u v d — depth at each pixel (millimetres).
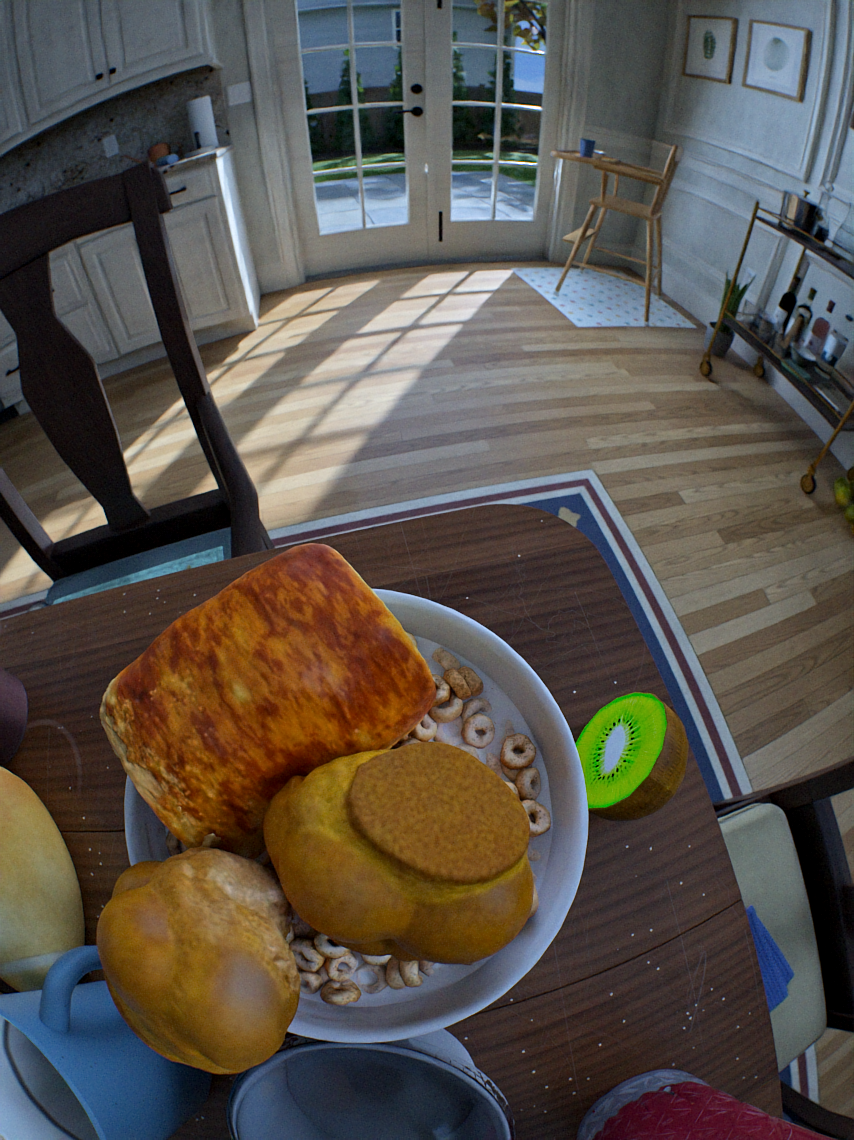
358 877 88
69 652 232
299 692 120
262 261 2068
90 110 959
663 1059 115
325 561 140
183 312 442
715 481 1365
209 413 497
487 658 176
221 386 1682
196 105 1106
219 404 1611
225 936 70
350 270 2321
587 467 1383
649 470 1382
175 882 80
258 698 115
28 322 368
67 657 230
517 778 154
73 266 1272
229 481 445
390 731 141
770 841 399
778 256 1378
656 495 1323
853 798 782
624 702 188
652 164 1836
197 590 255
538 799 154
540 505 1289
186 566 618
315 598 130
